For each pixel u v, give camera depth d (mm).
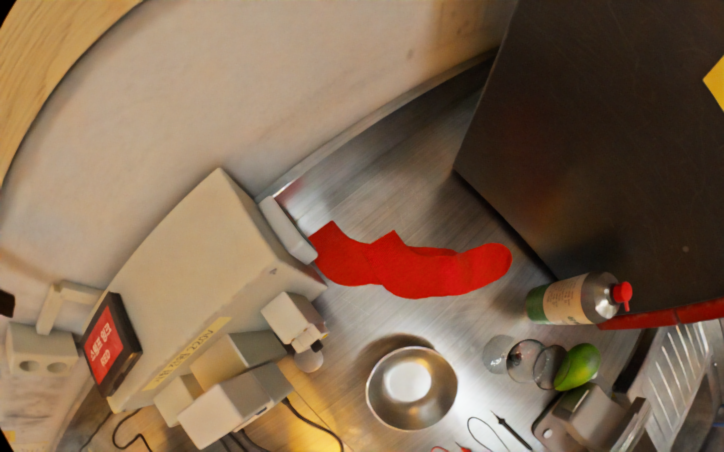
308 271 307
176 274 187
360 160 423
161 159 182
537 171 284
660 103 105
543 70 187
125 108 120
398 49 296
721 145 64
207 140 212
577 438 254
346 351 360
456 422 320
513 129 274
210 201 209
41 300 105
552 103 205
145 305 176
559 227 308
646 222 176
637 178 165
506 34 189
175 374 195
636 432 177
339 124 347
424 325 372
